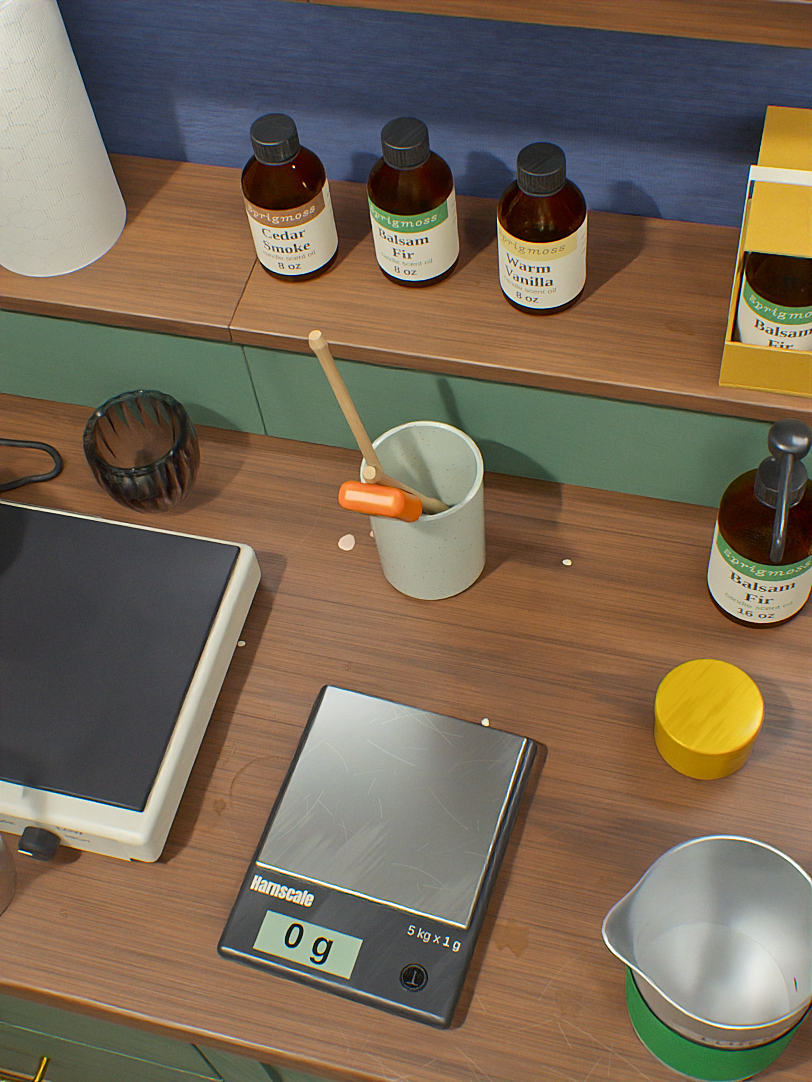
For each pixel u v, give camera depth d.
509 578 1.107
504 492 1.150
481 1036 0.927
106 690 1.023
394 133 0.985
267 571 1.132
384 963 0.936
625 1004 0.929
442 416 1.116
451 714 1.051
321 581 1.122
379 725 1.020
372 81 1.058
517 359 1.029
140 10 1.060
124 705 1.015
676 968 0.934
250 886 0.973
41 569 1.084
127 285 1.105
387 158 0.992
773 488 0.950
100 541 1.092
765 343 0.962
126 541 1.090
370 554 1.131
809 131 0.939
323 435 1.180
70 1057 1.535
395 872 0.961
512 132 1.064
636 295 1.050
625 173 1.068
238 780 1.039
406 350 1.044
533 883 0.978
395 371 1.084
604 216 1.095
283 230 1.039
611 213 1.096
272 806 1.026
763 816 0.987
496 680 1.062
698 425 1.043
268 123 1.003
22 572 1.084
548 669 1.063
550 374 1.020
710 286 1.048
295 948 0.947
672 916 0.928
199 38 1.067
